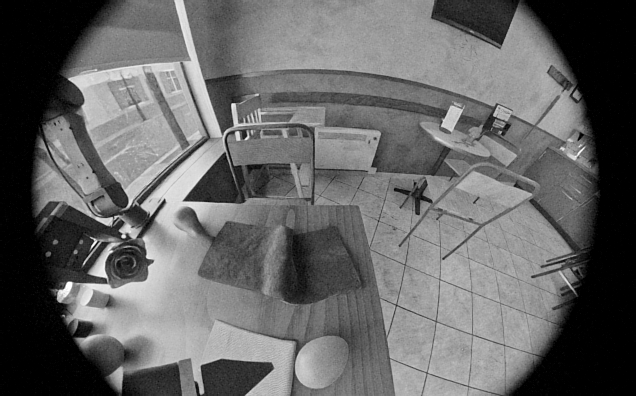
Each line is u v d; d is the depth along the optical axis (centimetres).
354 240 30.0
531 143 106.3
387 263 93.4
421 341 56.1
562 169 86.4
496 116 94.5
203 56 63.9
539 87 63.7
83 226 8.4
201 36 57.2
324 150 131.7
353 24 67.9
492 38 50.9
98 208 18.0
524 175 140.8
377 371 13.5
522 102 78.9
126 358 9.8
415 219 120.9
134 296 17.2
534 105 76.4
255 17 64.1
